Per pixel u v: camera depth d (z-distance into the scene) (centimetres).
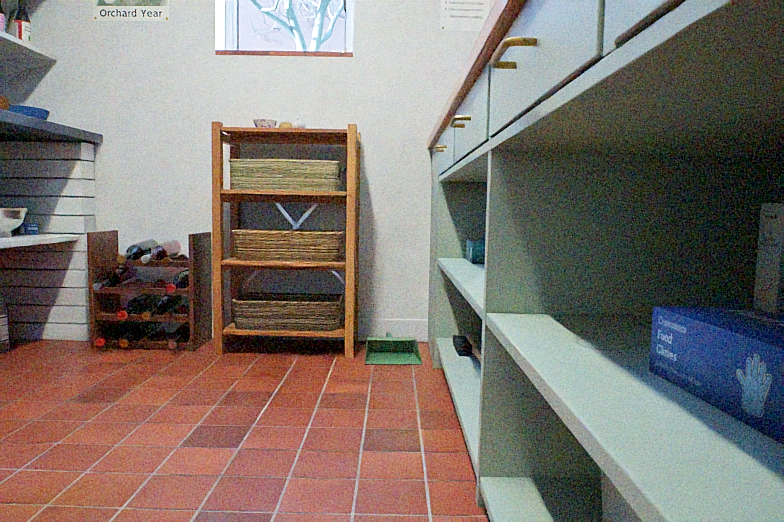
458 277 155.5
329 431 157.2
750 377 49.0
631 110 58.0
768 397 46.8
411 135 257.5
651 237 101.5
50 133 220.5
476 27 252.9
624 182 100.5
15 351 231.8
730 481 38.8
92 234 235.3
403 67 254.6
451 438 154.2
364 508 116.9
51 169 245.1
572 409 53.1
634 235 101.5
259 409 173.0
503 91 86.1
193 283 236.7
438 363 221.4
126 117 255.9
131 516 111.2
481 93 108.4
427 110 256.5
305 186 231.0
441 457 142.1
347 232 229.7
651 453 43.3
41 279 249.8
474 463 112.6
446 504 119.2
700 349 56.4
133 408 170.8
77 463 133.3
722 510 34.9
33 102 254.9
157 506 115.3
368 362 228.0
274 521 111.1
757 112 56.8
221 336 233.6
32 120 204.8
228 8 266.9
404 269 263.5
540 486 102.0
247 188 232.2
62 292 250.4
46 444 143.2
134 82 254.4
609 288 102.4
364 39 253.3
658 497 36.5
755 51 35.8
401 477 131.0
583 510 93.8
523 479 104.6
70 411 166.7
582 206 100.9
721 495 36.8
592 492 100.0
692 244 101.7
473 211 215.7
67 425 156.0
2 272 249.3
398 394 190.7
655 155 100.1
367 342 239.4
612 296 102.5
